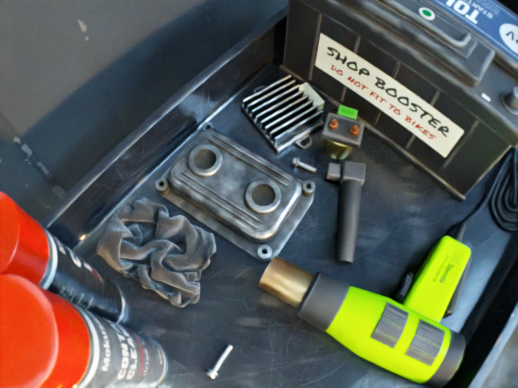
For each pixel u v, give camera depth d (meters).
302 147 0.544
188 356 0.447
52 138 0.617
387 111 0.503
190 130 0.553
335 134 0.504
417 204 0.518
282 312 0.467
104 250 0.458
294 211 0.509
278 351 0.449
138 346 0.338
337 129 0.507
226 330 0.459
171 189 0.520
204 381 0.435
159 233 0.488
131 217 0.490
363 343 0.399
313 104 0.557
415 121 0.478
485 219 0.509
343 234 0.481
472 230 0.503
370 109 0.527
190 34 0.684
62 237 0.464
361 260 0.490
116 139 0.746
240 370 0.441
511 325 0.382
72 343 0.199
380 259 0.490
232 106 0.576
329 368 0.440
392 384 0.430
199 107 0.535
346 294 0.416
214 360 0.445
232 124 0.564
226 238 0.496
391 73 0.452
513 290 0.425
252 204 0.474
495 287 0.471
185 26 0.660
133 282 0.480
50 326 0.184
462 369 0.405
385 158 0.544
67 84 0.564
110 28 0.546
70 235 0.476
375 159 0.543
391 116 0.504
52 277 0.283
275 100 0.550
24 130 0.557
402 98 0.466
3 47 0.430
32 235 0.254
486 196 0.514
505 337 0.377
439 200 0.520
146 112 0.756
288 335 0.456
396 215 0.512
